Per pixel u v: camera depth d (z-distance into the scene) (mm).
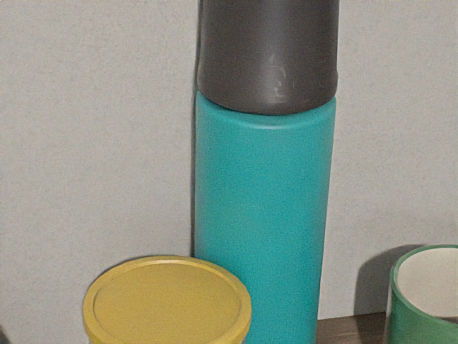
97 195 580
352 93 587
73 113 551
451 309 599
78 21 526
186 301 502
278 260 530
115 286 512
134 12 530
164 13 535
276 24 466
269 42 470
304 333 568
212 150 510
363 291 664
